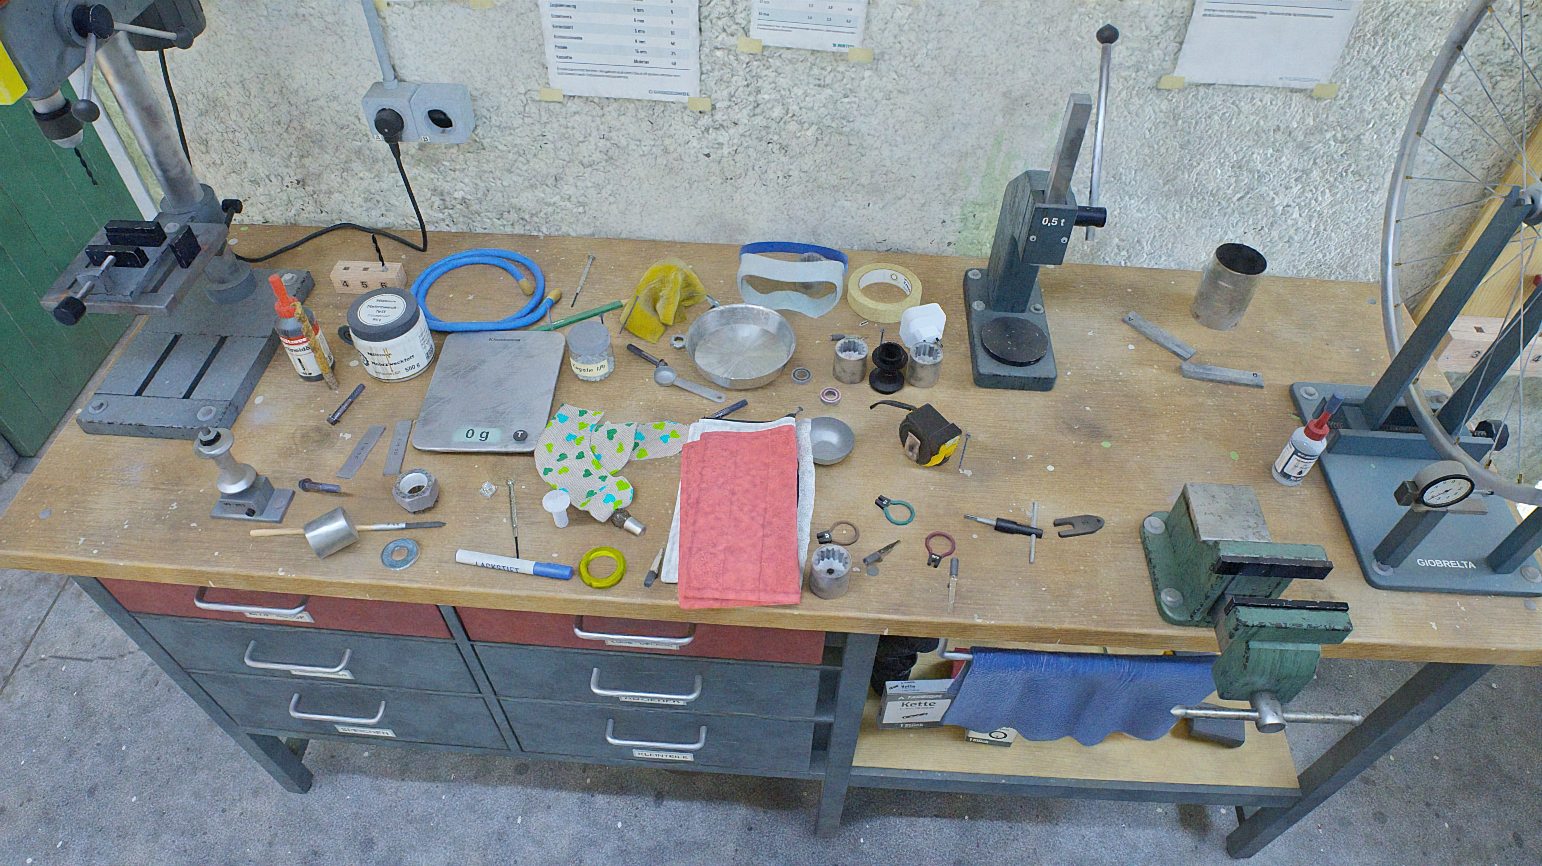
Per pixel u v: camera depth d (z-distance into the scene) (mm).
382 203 1468
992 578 1070
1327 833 1747
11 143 2167
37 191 2262
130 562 1065
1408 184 1208
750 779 1815
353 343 1234
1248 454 1199
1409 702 1230
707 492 1106
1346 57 1186
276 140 1386
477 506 1127
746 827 1753
